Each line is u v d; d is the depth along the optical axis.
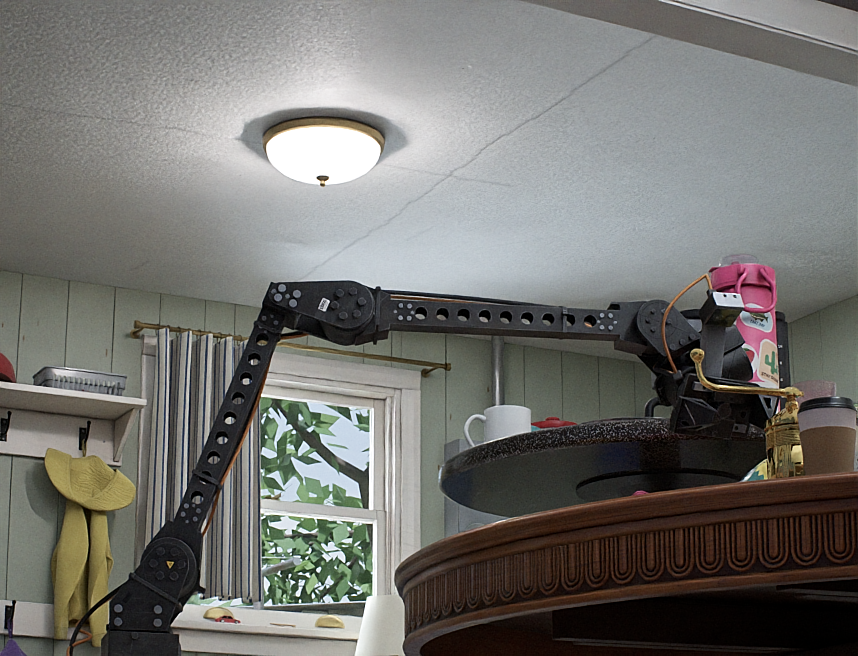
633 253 5.460
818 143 4.609
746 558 1.829
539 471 3.102
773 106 4.387
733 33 3.400
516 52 4.111
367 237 5.330
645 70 4.198
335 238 5.338
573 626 2.371
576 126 4.525
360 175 4.631
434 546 2.151
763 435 2.885
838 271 5.611
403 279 5.708
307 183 4.909
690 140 4.604
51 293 5.671
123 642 2.186
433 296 2.410
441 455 6.165
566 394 6.451
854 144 4.611
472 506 3.400
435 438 6.170
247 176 4.858
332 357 6.067
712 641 2.465
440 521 6.103
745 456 2.995
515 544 2.020
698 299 5.899
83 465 5.496
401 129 4.549
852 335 5.836
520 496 3.309
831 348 5.925
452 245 5.397
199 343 5.734
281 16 3.934
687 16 3.335
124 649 2.184
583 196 4.999
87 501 5.424
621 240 5.348
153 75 4.227
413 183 4.910
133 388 5.722
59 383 5.561
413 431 6.120
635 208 5.087
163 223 5.210
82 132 4.554
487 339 6.349
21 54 4.101
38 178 4.859
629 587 1.891
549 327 2.361
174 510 5.545
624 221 5.191
